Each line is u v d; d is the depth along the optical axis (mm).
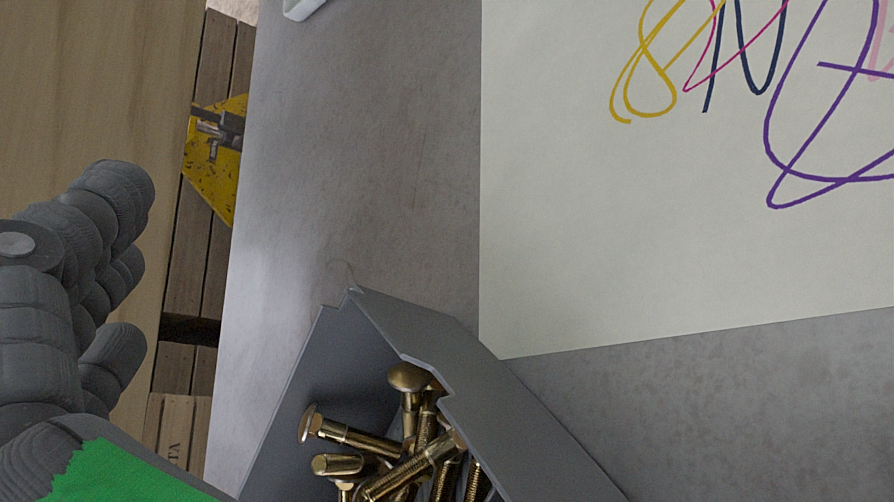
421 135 456
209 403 2006
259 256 608
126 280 170
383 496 310
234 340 611
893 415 221
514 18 407
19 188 539
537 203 361
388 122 491
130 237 155
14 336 91
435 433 347
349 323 368
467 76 431
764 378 254
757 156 274
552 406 326
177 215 2468
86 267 116
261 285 593
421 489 377
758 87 280
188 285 2433
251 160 668
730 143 284
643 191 312
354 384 387
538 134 371
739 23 292
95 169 132
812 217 253
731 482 255
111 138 593
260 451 378
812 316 245
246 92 2744
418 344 317
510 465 256
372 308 332
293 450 387
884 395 224
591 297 322
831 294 242
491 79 412
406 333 322
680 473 271
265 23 716
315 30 618
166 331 2731
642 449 286
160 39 640
